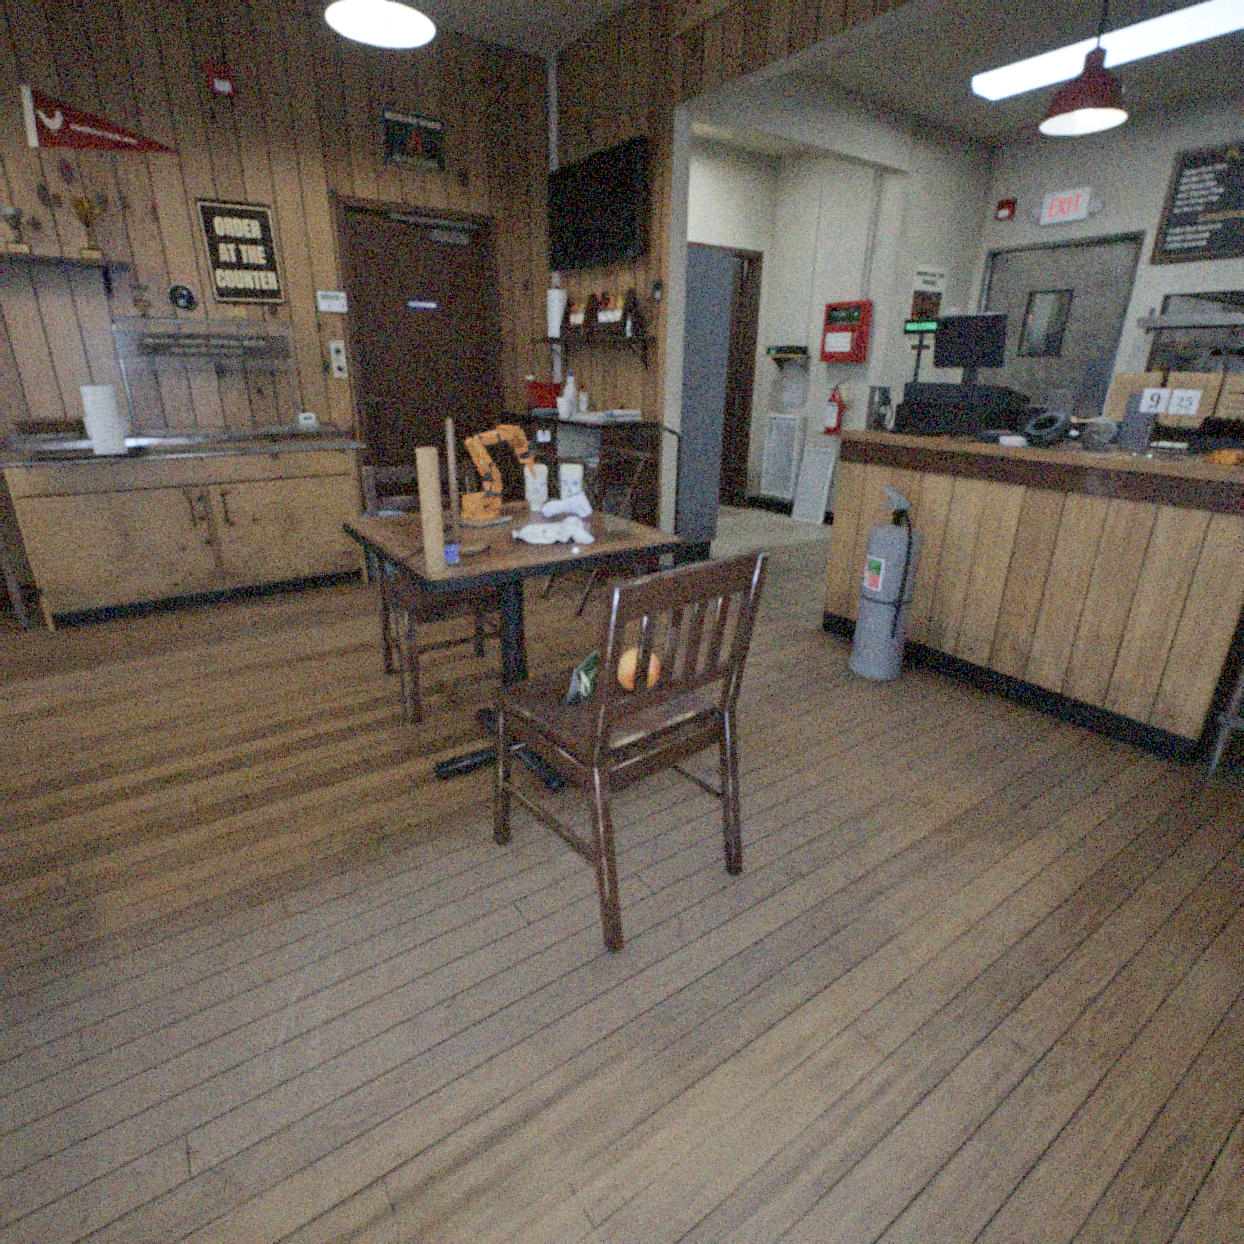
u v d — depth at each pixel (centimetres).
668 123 356.2
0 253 303.2
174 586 342.0
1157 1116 119.2
